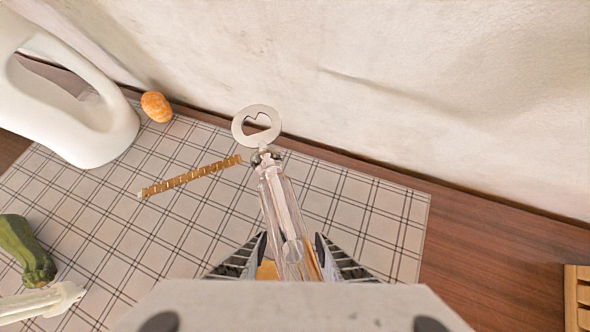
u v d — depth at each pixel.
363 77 0.189
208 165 0.346
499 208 0.276
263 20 0.175
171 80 0.351
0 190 0.372
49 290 0.252
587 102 0.137
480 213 0.276
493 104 0.164
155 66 0.326
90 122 0.324
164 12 0.211
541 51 0.122
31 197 0.359
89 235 0.320
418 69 0.162
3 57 0.218
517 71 0.136
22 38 0.230
